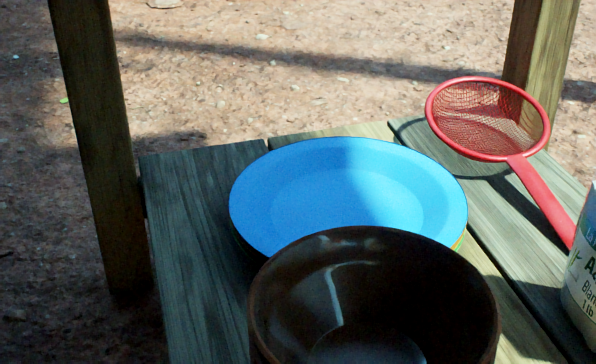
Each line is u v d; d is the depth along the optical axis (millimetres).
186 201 740
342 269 512
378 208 692
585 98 1264
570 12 805
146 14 1638
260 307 455
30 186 1055
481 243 679
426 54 1430
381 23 1573
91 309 839
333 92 1296
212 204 734
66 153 1130
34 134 1180
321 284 506
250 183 702
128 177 770
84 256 919
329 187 723
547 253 661
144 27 1578
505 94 891
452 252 482
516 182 760
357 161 751
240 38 1517
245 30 1555
